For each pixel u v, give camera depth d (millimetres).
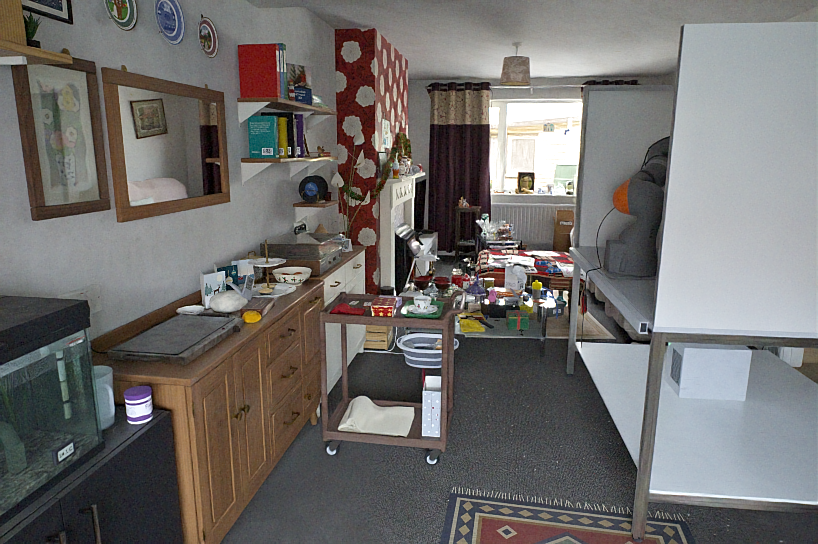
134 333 1984
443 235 7732
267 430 2184
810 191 1735
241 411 1949
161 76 2139
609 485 2437
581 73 6670
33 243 1575
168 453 1578
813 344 1847
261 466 2140
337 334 3281
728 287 1826
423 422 2595
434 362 3719
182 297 2342
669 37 4542
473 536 2103
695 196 1780
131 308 2014
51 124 1609
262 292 2436
